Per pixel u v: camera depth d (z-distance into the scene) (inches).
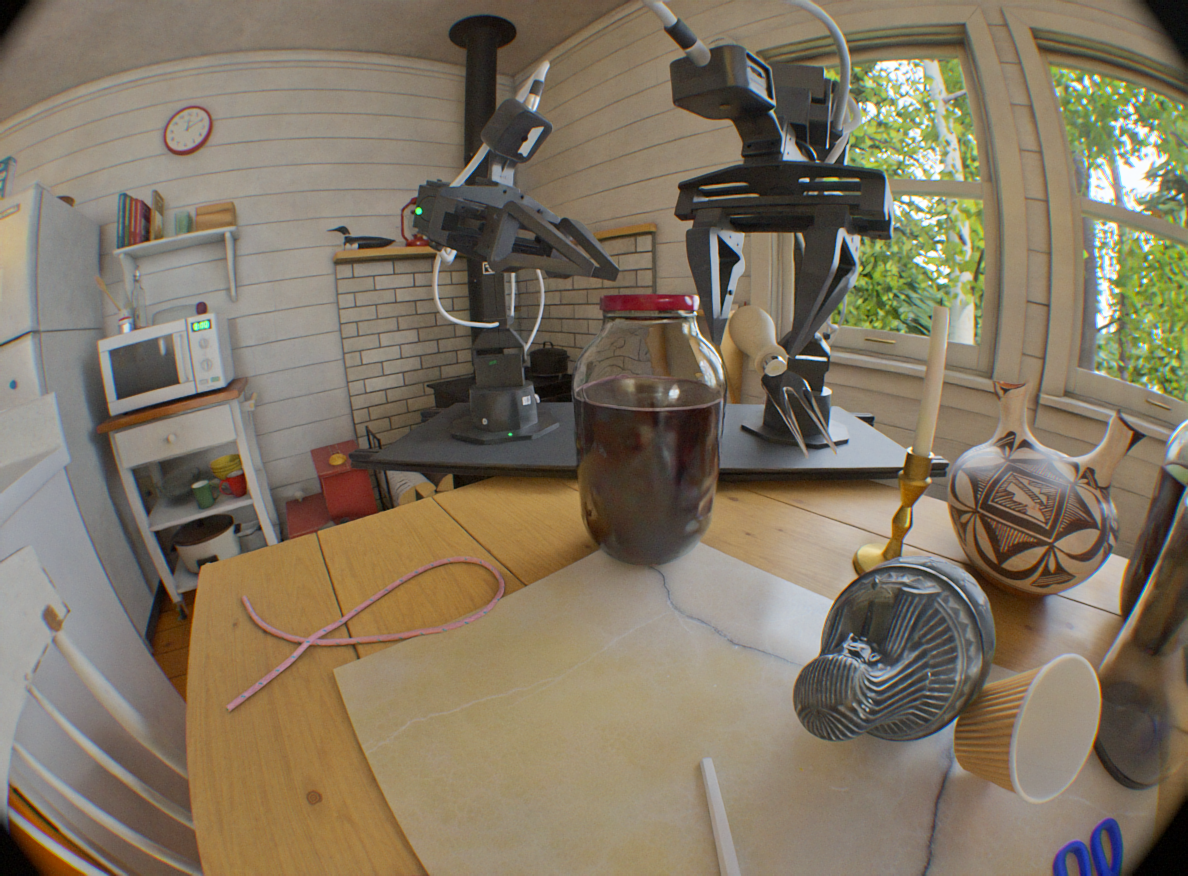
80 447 28.58
